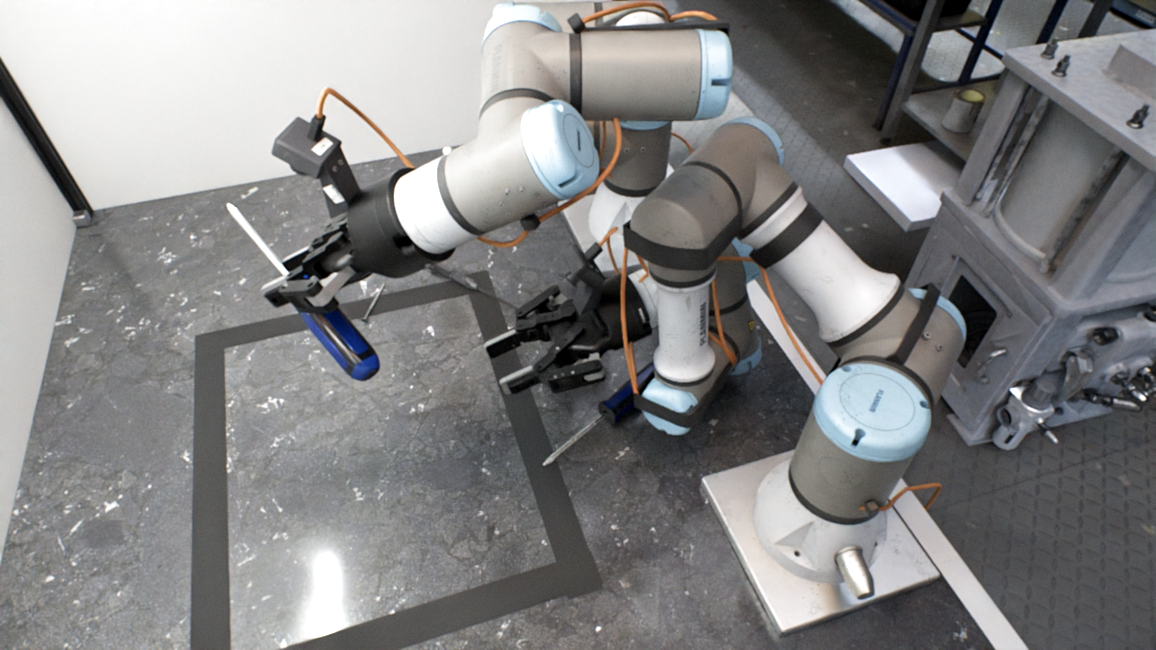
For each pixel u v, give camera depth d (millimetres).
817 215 665
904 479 1776
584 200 1117
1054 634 1518
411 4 1063
